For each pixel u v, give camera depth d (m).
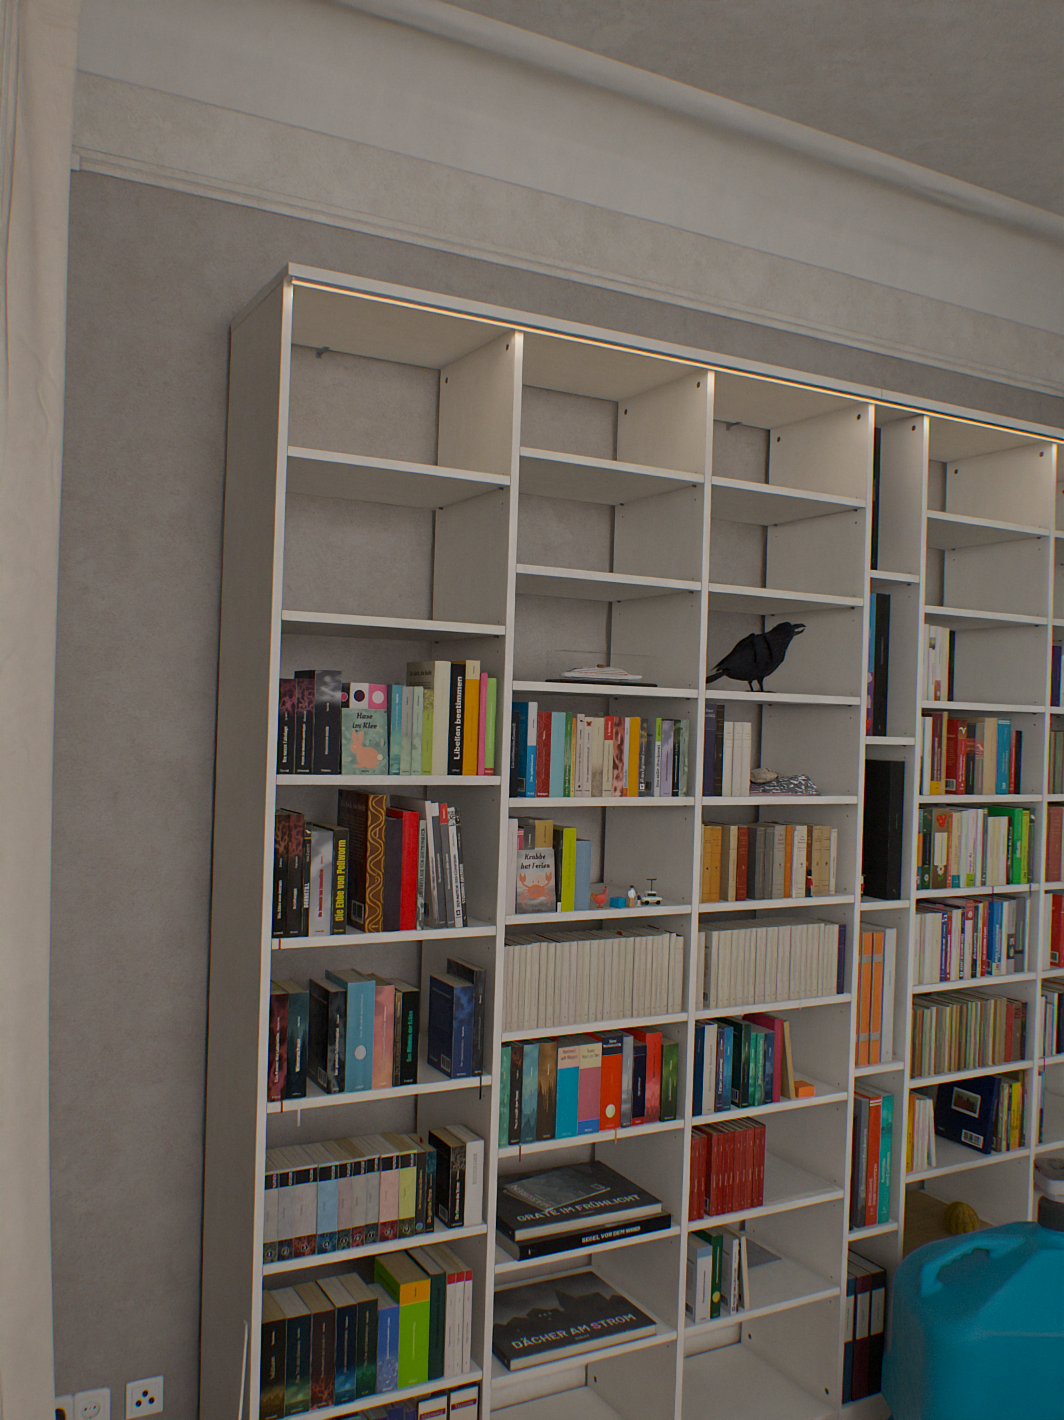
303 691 2.390
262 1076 2.346
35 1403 1.508
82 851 2.584
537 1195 2.820
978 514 3.658
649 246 3.268
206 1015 2.715
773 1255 3.246
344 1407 2.435
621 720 2.747
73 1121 2.579
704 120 3.092
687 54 2.808
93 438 2.585
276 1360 2.372
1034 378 3.998
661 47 2.782
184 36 2.620
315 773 2.401
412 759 2.501
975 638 3.655
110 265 2.597
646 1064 2.798
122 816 2.623
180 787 2.683
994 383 3.924
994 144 3.186
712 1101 2.886
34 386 1.527
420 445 2.952
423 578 2.959
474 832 2.698
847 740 3.125
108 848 2.610
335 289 2.370
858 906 3.089
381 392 2.901
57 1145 2.563
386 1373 2.489
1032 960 3.439
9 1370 1.471
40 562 1.539
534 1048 2.648
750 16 2.644
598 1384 3.124
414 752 2.503
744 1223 3.462
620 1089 2.763
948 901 3.359
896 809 3.169
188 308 2.678
